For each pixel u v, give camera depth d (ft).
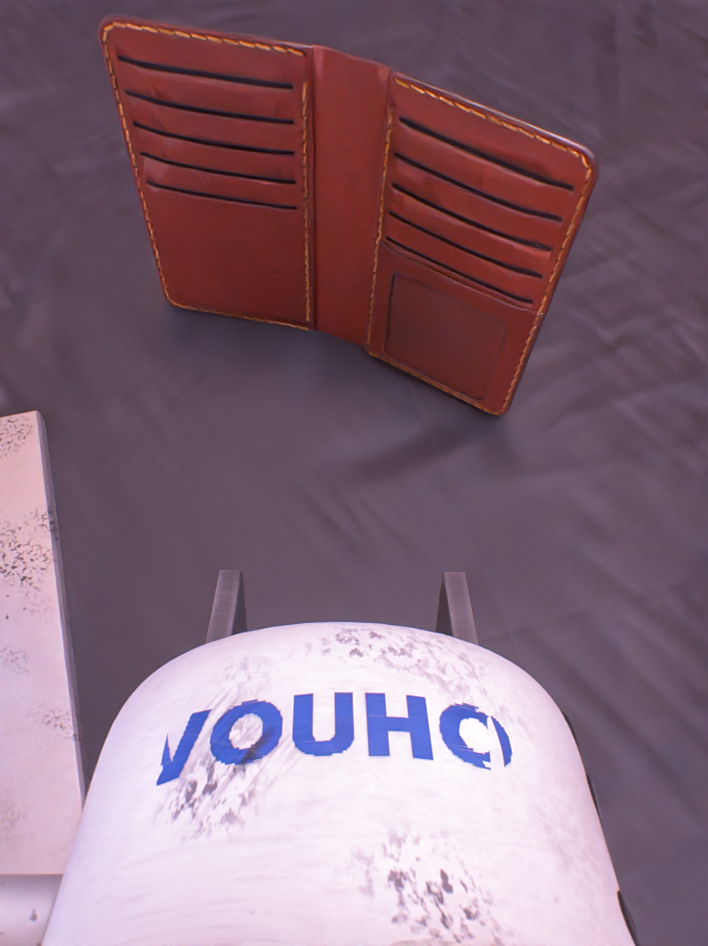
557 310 1.331
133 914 0.271
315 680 0.339
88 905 0.287
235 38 0.872
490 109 0.822
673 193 1.491
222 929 0.254
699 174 1.522
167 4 1.737
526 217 0.887
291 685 0.337
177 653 1.010
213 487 1.134
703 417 1.231
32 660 0.962
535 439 1.198
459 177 0.891
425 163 0.904
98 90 1.577
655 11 1.800
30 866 0.850
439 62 1.670
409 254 1.034
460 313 1.066
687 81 1.671
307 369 1.247
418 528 1.114
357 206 1.033
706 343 1.307
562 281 1.365
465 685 0.349
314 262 1.154
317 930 0.251
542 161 0.830
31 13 1.699
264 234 1.107
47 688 0.946
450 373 1.177
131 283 1.323
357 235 1.075
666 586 1.084
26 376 1.219
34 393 1.203
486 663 0.371
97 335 1.265
